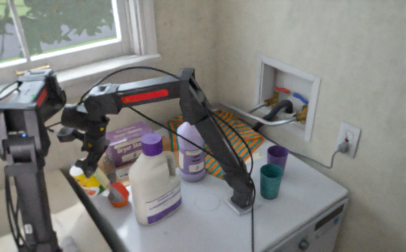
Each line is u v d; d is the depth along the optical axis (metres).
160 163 0.971
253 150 1.348
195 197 1.145
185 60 1.513
